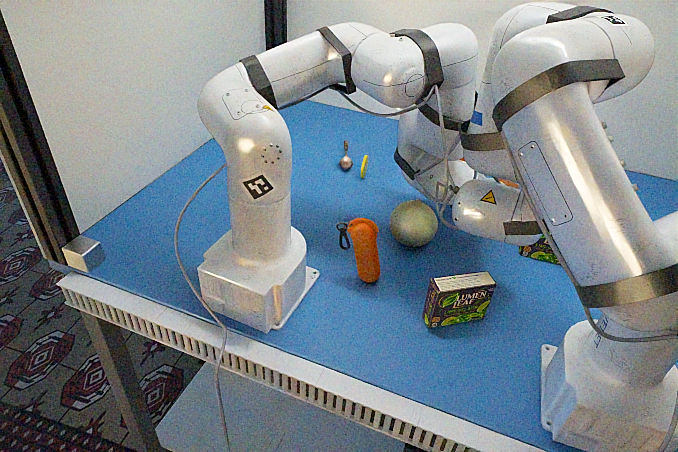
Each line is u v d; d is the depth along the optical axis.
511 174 0.571
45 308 1.715
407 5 1.026
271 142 0.521
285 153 0.544
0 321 1.658
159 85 0.852
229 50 1.027
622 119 0.991
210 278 0.618
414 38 0.582
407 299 0.699
